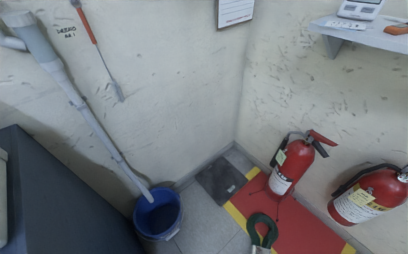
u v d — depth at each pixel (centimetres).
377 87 58.8
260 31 81.9
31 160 43.2
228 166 136.4
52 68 41.5
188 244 102.8
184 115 89.7
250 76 100.0
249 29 85.8
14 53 39.7
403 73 52.6
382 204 61.3
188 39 66.8
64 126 55.2
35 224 31.8
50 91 47.9
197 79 81.6
